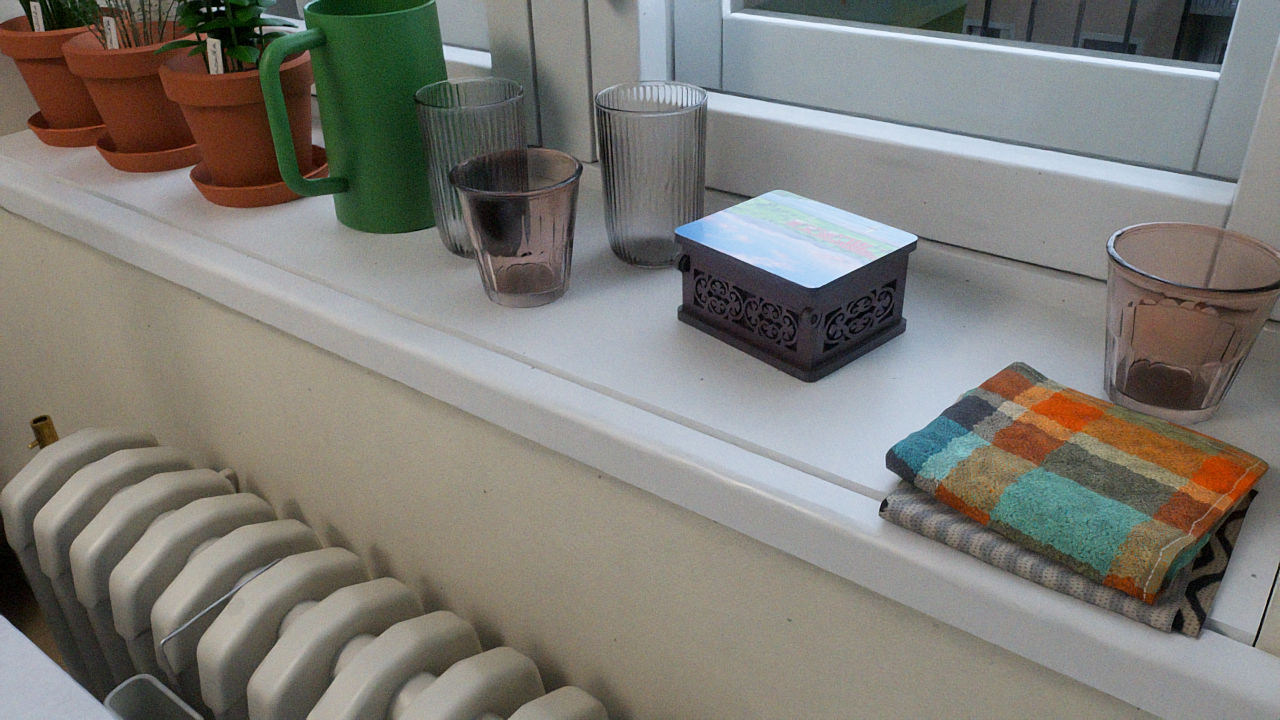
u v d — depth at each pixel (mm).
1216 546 474
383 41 756
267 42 893
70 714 522
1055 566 461
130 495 835
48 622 936
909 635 552
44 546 843
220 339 910
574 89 872
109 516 822
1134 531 452
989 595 465
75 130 1031
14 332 1246
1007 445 519
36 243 1079
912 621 547
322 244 815
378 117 781
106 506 831
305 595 752
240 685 726
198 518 808
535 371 635
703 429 582
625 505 656
